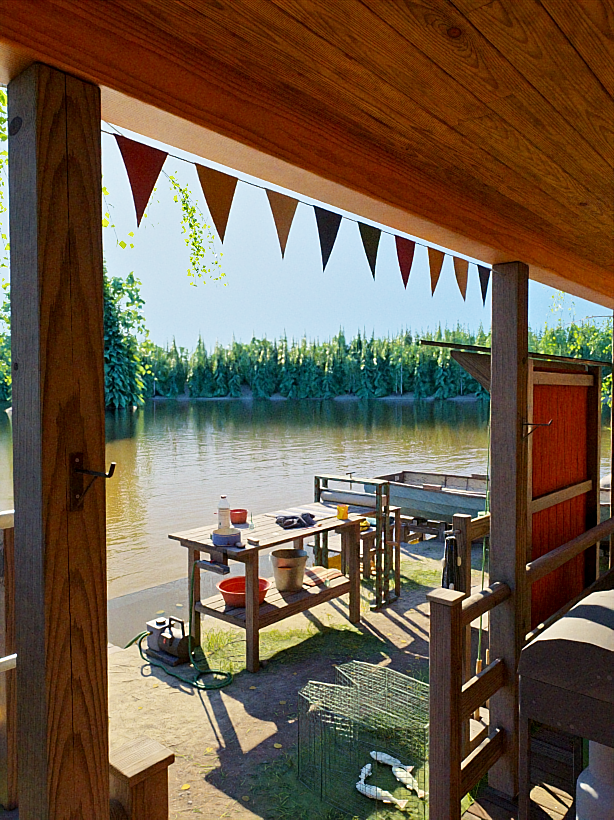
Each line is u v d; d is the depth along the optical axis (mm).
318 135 1532
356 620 4671
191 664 3974
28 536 1061
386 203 1777
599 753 2109
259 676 3807
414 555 6635
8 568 2558
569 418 3871
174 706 3434
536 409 3437
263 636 4420
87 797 1095
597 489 4119
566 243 2867
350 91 1418
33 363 1032
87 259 1076
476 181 2023
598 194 2159
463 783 2346
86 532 1084
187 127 1263
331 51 1252
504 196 2182
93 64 1068
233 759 2945
